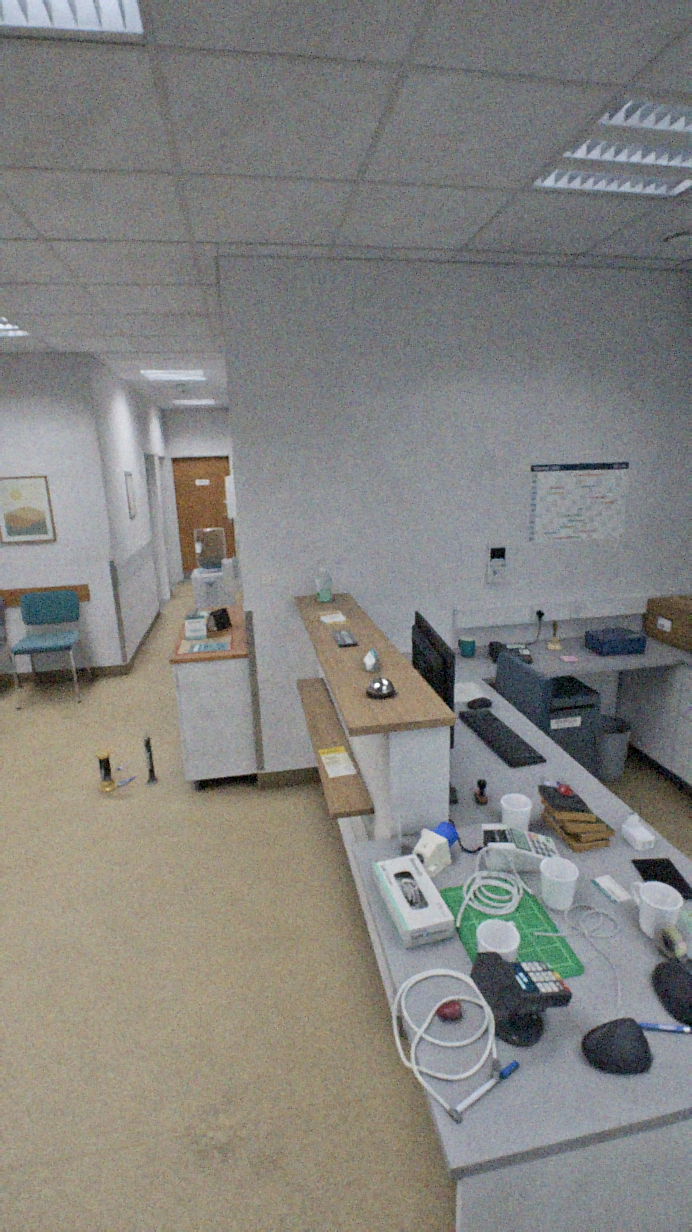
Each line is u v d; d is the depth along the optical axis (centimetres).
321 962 210.5
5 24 119.4
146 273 279.4
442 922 125.1
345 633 229.3
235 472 284.3
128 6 121.4
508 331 291.2
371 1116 158.8
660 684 314.9
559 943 123.9
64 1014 192.2
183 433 903.4
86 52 129.1
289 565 300.1
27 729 413.7
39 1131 156.7
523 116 160.2
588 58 136.6
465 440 300.7
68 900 245.0
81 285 291.8
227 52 130.9
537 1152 86.8
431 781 160.4
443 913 127.4
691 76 143.5
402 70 139.2
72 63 132.4
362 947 216.6
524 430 305.0
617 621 342.8
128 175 185.5
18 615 492.4
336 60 135.0
